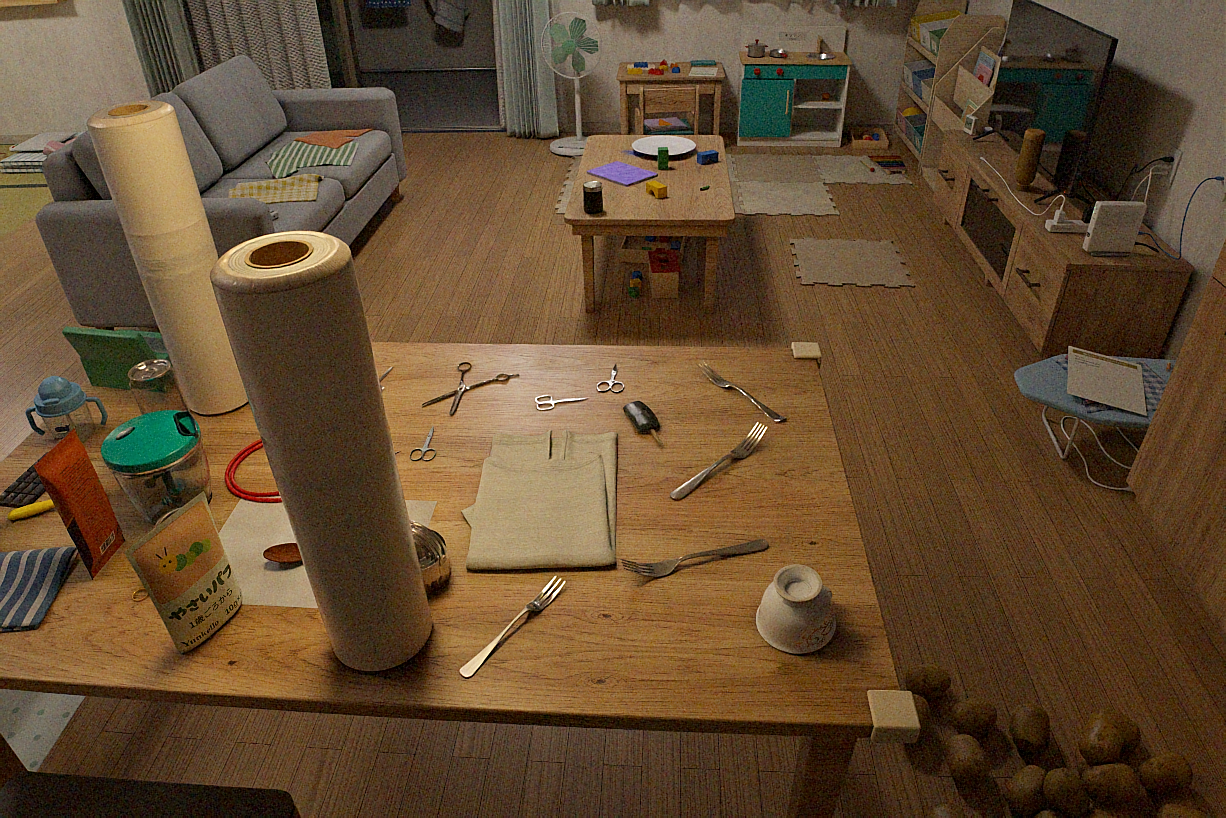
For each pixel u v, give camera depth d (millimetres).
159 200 1171
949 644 1818
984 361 2796
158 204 1173
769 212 3915
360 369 750
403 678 939
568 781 1571
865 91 4842
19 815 1067
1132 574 1972
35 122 5246
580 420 1352
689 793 1546
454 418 1364
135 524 1161
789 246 3605
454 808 1528
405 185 4356
